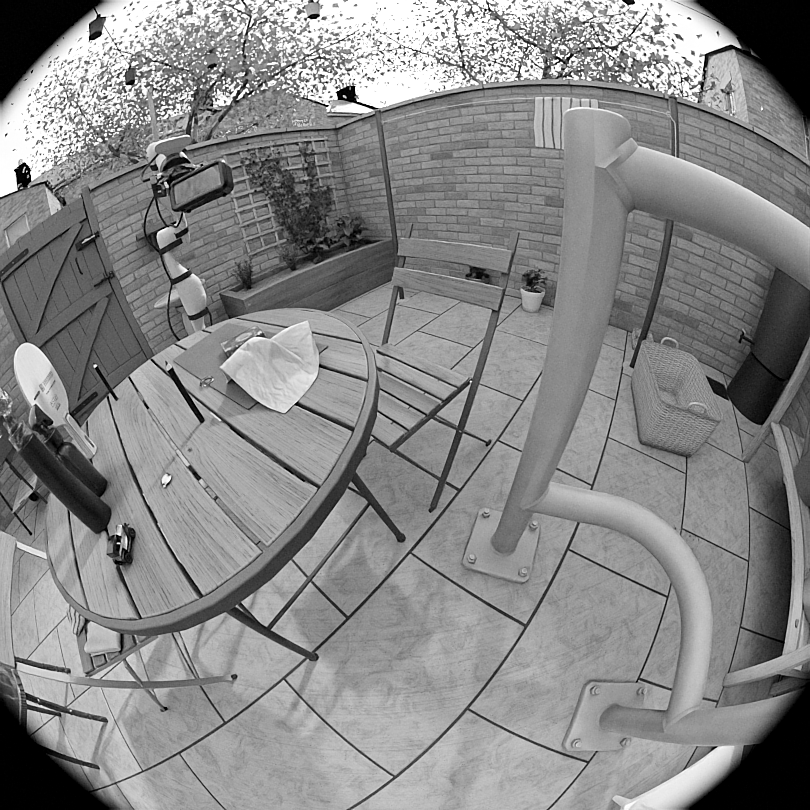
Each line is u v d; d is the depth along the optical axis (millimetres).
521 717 443
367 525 999
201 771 240
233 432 364
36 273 846
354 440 333
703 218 156
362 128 2110
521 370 1568
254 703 509
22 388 189
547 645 596
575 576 737
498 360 1662
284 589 825
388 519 817
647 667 422
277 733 437
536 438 475
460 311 2211
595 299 284
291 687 568
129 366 1797
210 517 264
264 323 654
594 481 987
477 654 622
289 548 247
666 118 674
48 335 1097
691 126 580
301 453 323
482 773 320
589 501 546
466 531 936
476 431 1277
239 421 380
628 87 683
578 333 321
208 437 361
